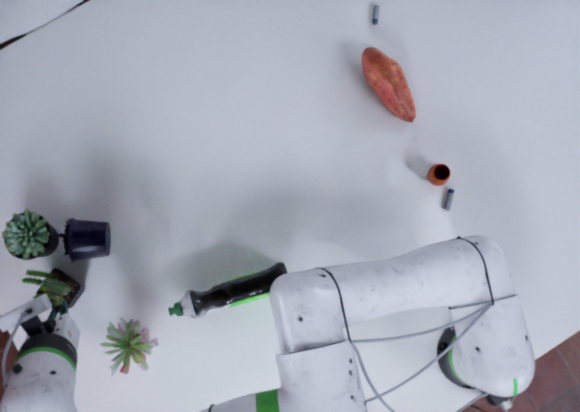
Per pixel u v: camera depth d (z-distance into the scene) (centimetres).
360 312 96.6
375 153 141.7
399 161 141.4
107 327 126.4
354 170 141.0
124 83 144.7
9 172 140.8
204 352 133.5
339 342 91.7
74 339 106.4
